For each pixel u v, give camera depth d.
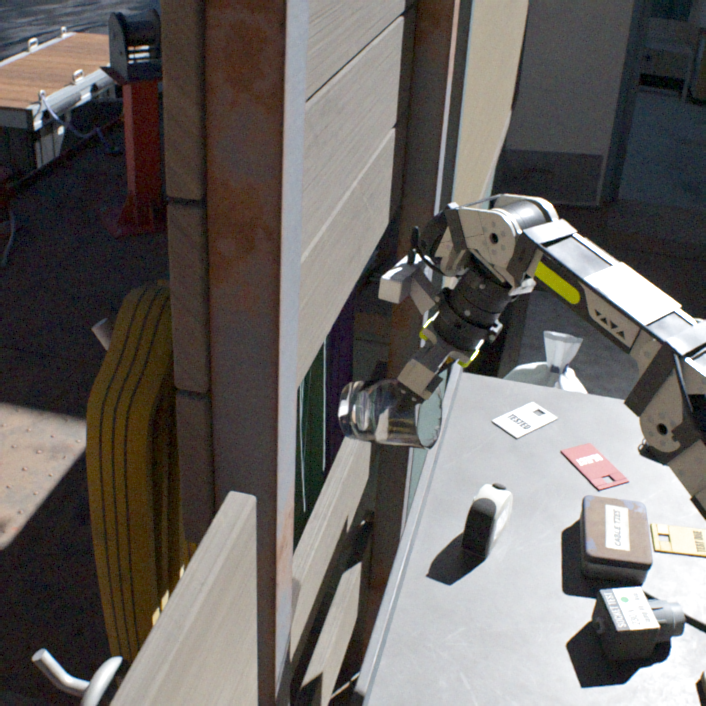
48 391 2.764
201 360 0.649
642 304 0.862
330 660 1.454
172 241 0.608
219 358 0.651
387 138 1.188
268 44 0.535
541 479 1.219
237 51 0.541
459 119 1.401
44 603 2.049
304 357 0.940
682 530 1.140
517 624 1.000
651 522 1.154
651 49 6.045
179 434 0.686
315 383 1.295
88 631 1.990
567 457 1.259
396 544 1.681
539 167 4.111
